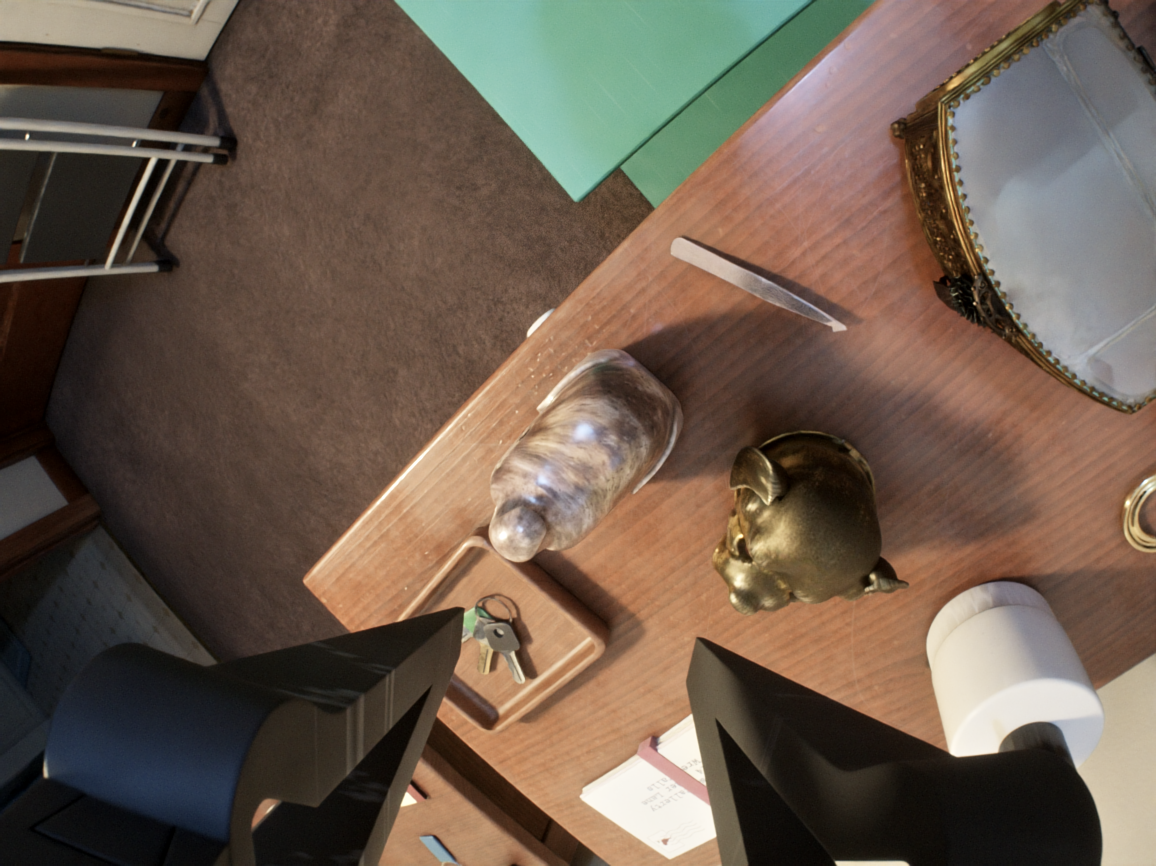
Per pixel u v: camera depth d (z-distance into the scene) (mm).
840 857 59
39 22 809
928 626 340
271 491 1586
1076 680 236
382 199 1229
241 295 1410
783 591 300
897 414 308
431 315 1283
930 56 248
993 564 317
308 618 1712
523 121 446
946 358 292
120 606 2059
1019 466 296
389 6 1088
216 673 54
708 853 454
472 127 1130
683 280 318
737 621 374
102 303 1572
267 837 74
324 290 1338
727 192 297
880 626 349
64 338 1648
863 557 269
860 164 275
